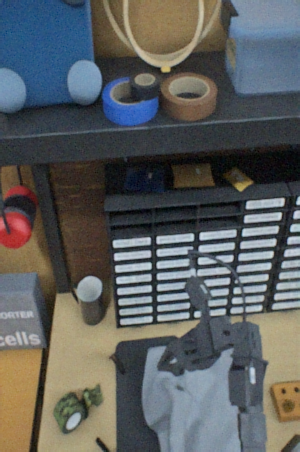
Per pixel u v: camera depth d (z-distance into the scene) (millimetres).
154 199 943
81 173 1049
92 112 737
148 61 826
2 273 1248
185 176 969
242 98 762
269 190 957
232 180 971
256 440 622
